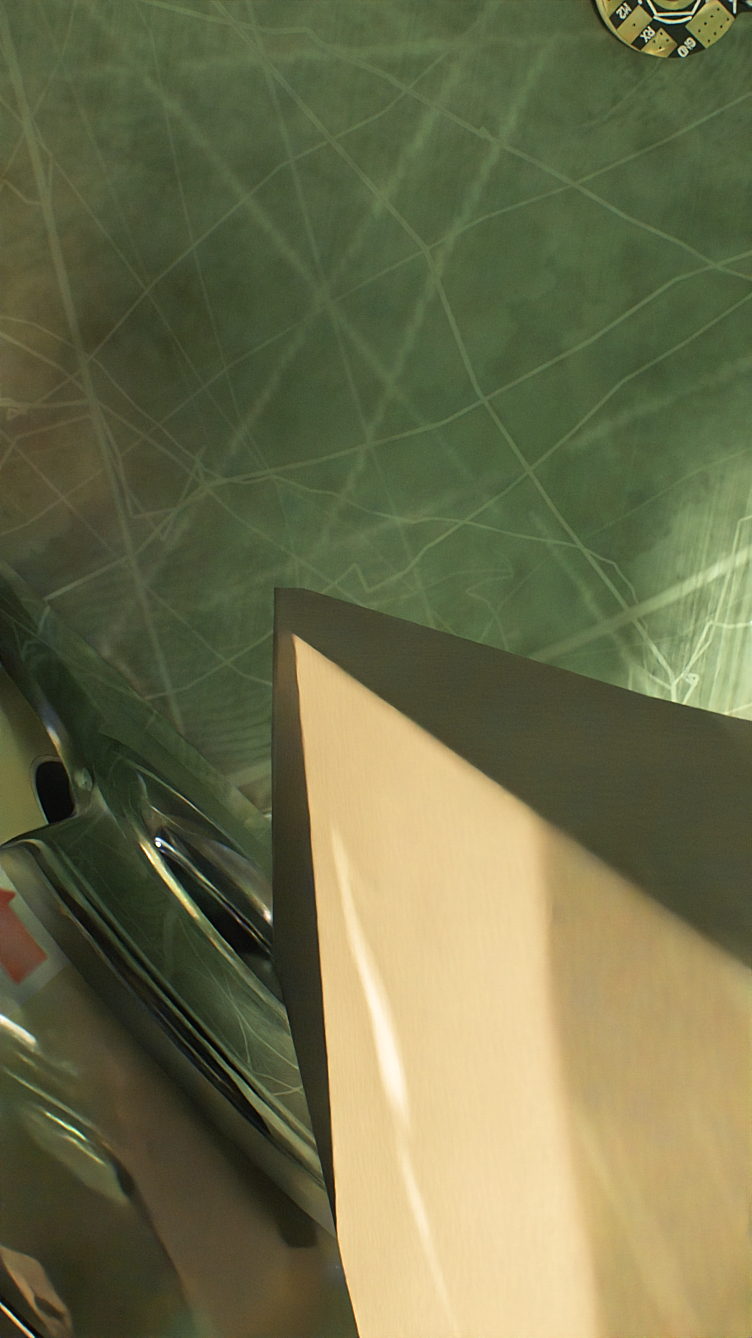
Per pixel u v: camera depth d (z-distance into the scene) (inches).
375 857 3.01
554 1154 2.17
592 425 6.44
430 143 6.01
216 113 5.80
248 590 6.26
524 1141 2.29
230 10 5.73
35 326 5.83
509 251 6.19
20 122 5.65
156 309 5.92
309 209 5.97
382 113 5.95
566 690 3.03
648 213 6.28
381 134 5.96
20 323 5.81
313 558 6.29
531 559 6.51
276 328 6.04
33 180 5.70
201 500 6.13
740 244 6.40
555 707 2.87
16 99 5.62
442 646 3.49
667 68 6.16
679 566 6.68
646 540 6.61
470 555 6.45
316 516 6.25
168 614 6.21
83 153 5.72
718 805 2.23
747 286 6.45
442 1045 2.65
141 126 5.75
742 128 6.29
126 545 6.10
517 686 3.05
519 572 6.51
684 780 2.36
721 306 6.45
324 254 6.02
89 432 5.97
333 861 3.35
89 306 5.86
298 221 5.97
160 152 5.79
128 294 5.88
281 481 6.19
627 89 6.14
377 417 6.22
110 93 5.70
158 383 5.99
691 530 6.65
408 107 5.96
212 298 5.96
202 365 6.01
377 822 2.98
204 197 5.86
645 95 6.17
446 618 6.48
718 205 6.34
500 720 2.75
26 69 5.61
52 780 5.10
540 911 2.17
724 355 6.50
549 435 6.40
